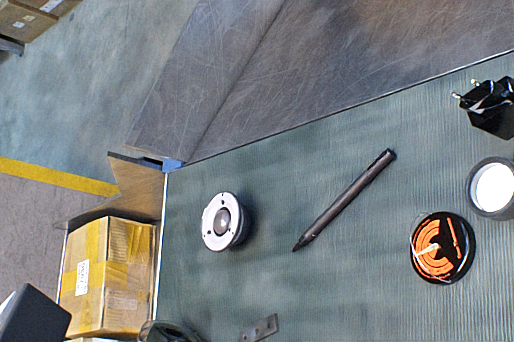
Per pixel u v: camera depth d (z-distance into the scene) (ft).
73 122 10.826
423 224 2.165
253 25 3.764
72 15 11.824
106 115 10.045
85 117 10.548
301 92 2.973
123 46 10.139
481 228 2.047
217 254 2.950
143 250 4.312
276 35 3.670
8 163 8.192
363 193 2.419
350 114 2.552
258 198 2.833
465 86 2.203
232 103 3.442
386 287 2.255
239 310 2.764
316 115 2.732
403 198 2.285
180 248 3.161
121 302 4.124
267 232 2.745
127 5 10.345
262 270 2.717
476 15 2.411
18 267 8.037
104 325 4.025
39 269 8.183
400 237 2.258
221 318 2.835
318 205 2.569
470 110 1.928
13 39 13.785
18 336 0.233
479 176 2.047
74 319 4.257
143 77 9.481
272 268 2.677
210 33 3.569
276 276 2.650
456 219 2.081
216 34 3.592
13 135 12.606
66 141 10.860
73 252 4.462
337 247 2.452
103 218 4.264
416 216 2.126
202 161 3.187
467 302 2.027
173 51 3.403
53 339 0.244
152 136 3.233
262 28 3.801
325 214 2.479
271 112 3.046
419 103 2.325
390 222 2.303
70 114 10.976
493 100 1.902
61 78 11.565
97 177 9.819
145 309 4.214
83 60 11.073
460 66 2.264
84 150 10.319
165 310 3.139
